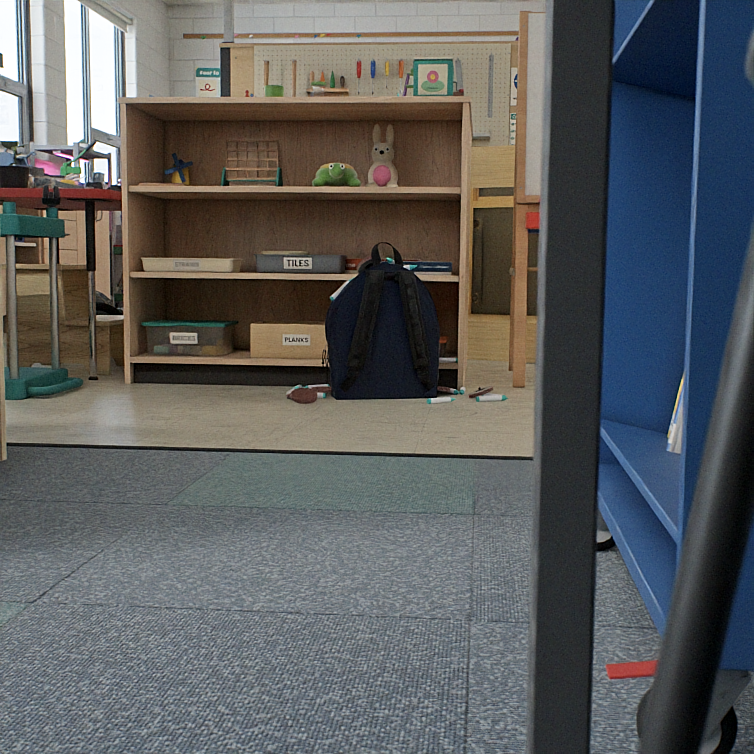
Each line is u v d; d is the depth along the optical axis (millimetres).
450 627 1138
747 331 328
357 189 3257
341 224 3654
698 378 747
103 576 1310
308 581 1297
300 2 10173
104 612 1175
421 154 3603
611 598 1244
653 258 1431
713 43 722
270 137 3645
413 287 3015
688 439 752
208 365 3384
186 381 3397
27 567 1345
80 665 1021
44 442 2276
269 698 947
